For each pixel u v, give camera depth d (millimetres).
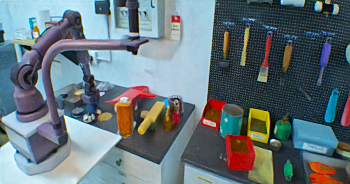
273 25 884
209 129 995
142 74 1366
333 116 860
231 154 736
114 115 1098
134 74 1399
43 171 672
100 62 1515
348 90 809
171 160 956
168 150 890
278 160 796
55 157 696
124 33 1197
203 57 1125
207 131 979
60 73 1812
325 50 786
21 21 1877
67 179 659
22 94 619
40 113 663
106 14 1264
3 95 1831
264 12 884
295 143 861
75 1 1430
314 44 826
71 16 760
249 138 817
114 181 1051
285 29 865
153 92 1375
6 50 1794
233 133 902
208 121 1003
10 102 1916
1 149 759
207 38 1078
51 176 664
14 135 634
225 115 895
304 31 836
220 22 991
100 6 1257
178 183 1156
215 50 1050
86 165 725
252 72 1000
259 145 886
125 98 933
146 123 892
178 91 1278
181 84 1250
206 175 789
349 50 728
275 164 776
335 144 772
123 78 1460
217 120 1017
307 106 925
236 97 1083
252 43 954
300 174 721
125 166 957
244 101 1070
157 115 980
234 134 905
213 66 1085
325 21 775
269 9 870
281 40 895
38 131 621
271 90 985
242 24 947
